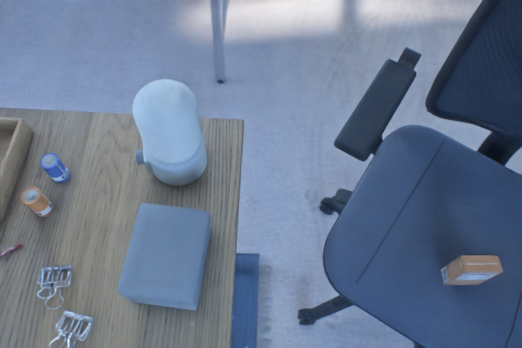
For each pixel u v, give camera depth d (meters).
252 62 1.736
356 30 1.829
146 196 0.660
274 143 1.576
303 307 1.326
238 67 1.723
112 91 1.654
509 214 0.979
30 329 0.572
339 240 0.927
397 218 0.955
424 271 0.908
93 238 0.629
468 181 1.010
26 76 1.672
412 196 0.984
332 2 1.896
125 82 1.674
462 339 0.866
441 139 1.041
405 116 1.646
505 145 1.065
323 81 1.706
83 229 0.634
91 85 1.663
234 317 1.302
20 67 1.689
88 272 0.607
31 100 1.624
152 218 0.572
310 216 1.456
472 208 0.982
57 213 0.644
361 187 0.979
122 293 0.529
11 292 0.592
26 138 0.681
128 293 0.529
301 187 1.502
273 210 1.462
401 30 1.837
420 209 0.975
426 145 1.033
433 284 0.898
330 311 1.233
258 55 1.753
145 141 0.576
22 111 0.719
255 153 1.555
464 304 0.884
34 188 0.608
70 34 1.770
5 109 0.720
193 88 1.672
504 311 0.876
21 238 0.625
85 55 1.725
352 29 1.831
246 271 1.364
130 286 0.532
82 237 0.629
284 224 1.441
